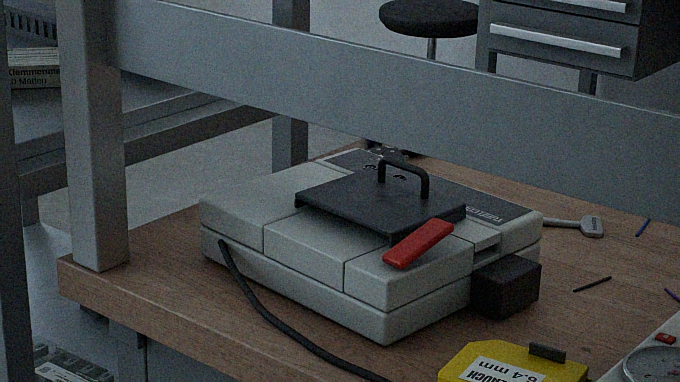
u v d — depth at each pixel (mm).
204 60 929
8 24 1635
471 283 1005
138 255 1110
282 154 1521
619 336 979
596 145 718
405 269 942
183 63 946
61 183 1213
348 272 952
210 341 980
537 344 890
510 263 1018
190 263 1096
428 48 3553
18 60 1393
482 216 1051
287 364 925
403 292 939
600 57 2784
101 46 1002
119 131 1044
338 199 1040
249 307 1014
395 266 938
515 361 884
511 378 859
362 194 1053
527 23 2888
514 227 1035
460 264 987
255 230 1031
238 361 963
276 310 1010
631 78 2764
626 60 2741
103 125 1027
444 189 1112
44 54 1421
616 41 2745
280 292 1027
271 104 894
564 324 997
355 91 834
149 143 1300
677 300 1045
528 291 1014
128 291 1039
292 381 926
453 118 784
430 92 791
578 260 1122
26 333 1228
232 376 974
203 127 1364
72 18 988
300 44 856
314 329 978
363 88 829
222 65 917
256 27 881
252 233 1035
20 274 1201
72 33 994
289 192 1097
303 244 987
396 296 933
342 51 832
